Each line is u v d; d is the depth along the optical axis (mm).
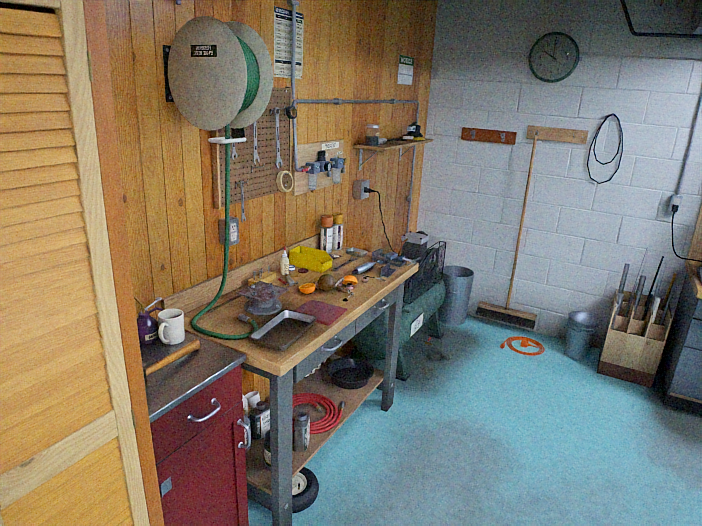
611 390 3050
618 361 3149
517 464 2399
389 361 2648
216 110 1501
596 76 3089
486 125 3526
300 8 2118
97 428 1009
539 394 2983
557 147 3331
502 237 3696
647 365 3064
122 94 1462
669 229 3125
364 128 2873
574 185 3342
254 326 1772
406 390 2969
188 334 1633
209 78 1480
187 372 1419
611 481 2303
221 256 2016
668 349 3127
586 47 3069
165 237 1733
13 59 732
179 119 1675
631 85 3006
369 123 2913
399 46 3050
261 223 2205
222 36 1413
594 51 3053
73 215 879
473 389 3008
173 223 1752
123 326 1022
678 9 2771
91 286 944
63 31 780
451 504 2146
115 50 1408
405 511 2099
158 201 1672
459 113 3593
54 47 780
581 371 3255
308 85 2298
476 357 3378
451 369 3217
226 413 1524
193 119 1559
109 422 1034
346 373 2713
